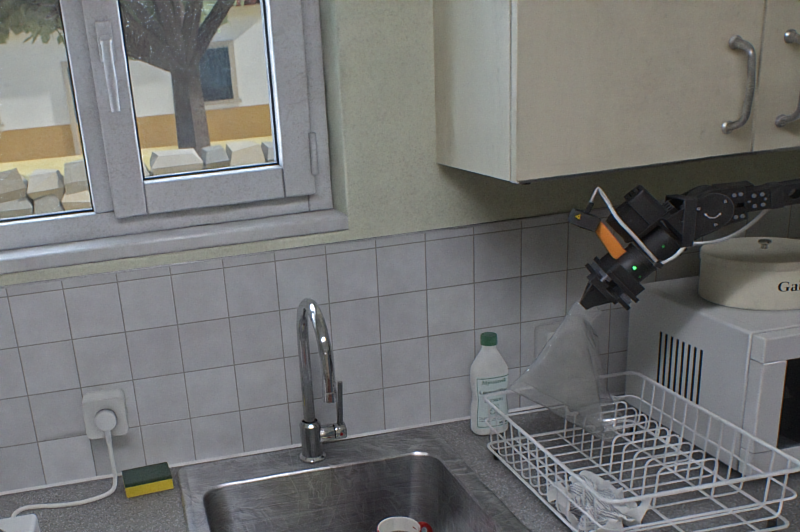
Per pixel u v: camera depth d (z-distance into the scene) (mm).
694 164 1625
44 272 1478
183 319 1539
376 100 1481
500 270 1616
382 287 1585
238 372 1590
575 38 1180
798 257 1369
